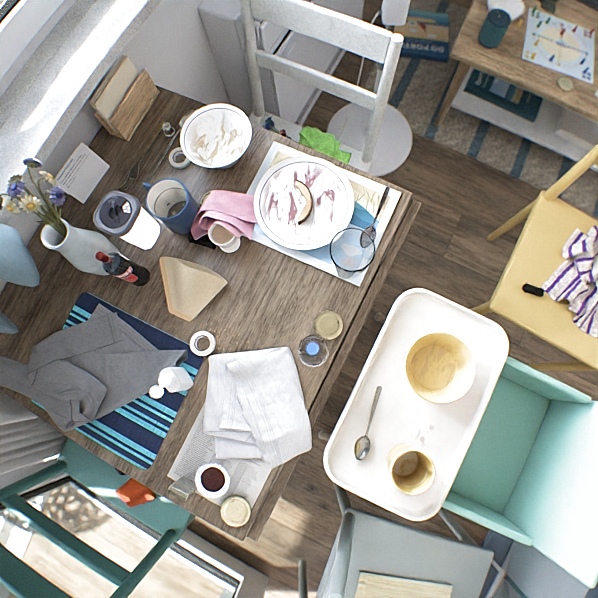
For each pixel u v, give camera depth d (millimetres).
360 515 950
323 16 757
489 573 1080
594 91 1154
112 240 777
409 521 1356
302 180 777
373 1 1754
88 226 784
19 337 746
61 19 651
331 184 771
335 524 1361
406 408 713
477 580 910
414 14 1692
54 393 703
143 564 793
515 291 1037
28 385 726
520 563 978
